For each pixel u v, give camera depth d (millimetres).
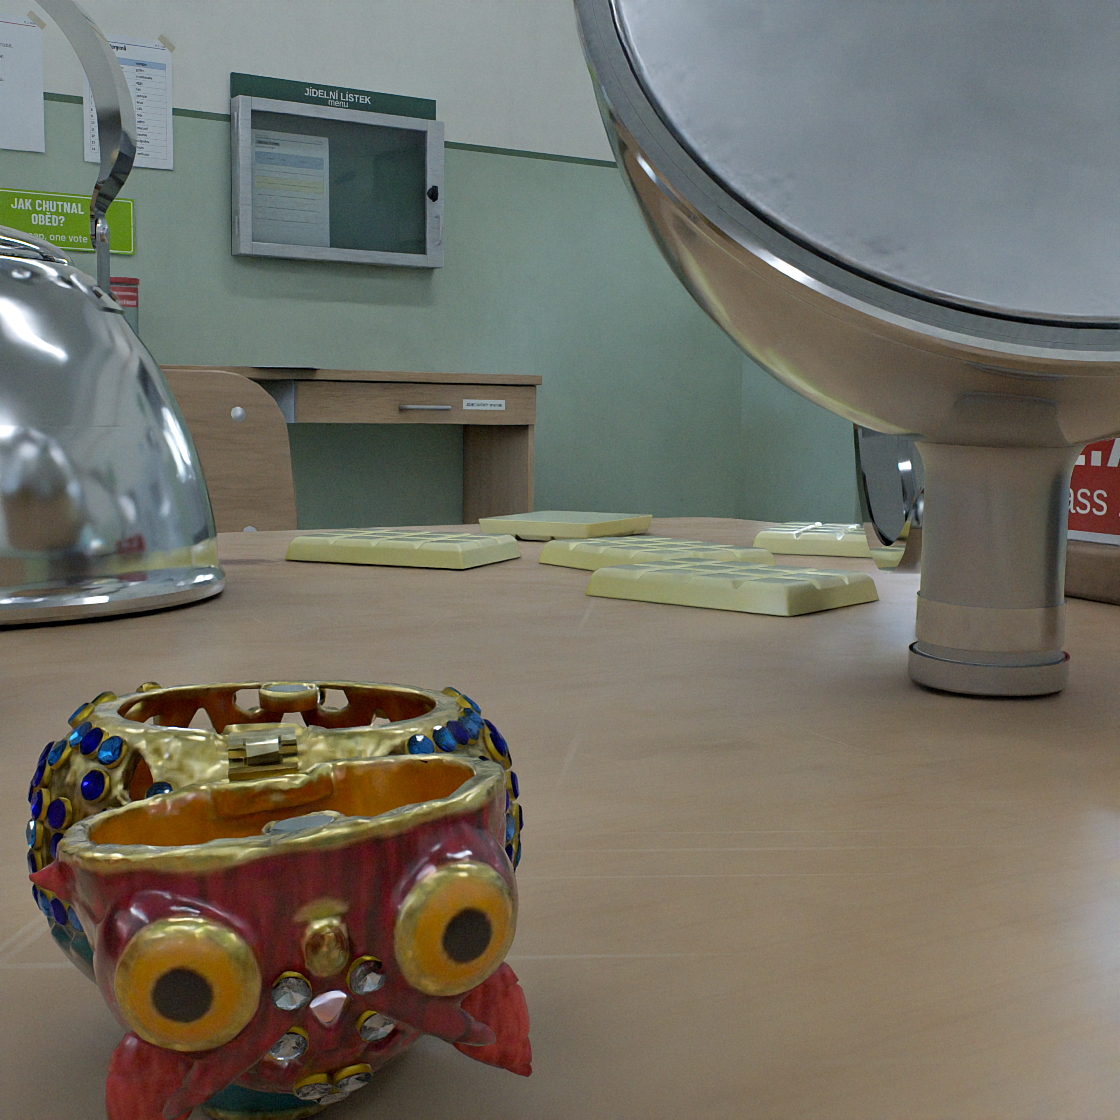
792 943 195
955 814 259
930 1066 158
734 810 260
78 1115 145
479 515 4100
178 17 3646
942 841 242
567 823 250
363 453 4006
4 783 272
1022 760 300
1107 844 242
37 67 3477
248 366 3437
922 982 182
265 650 425
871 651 437
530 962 187
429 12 4004
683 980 181
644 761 295
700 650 435
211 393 1132
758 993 178
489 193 4147
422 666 402
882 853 235
